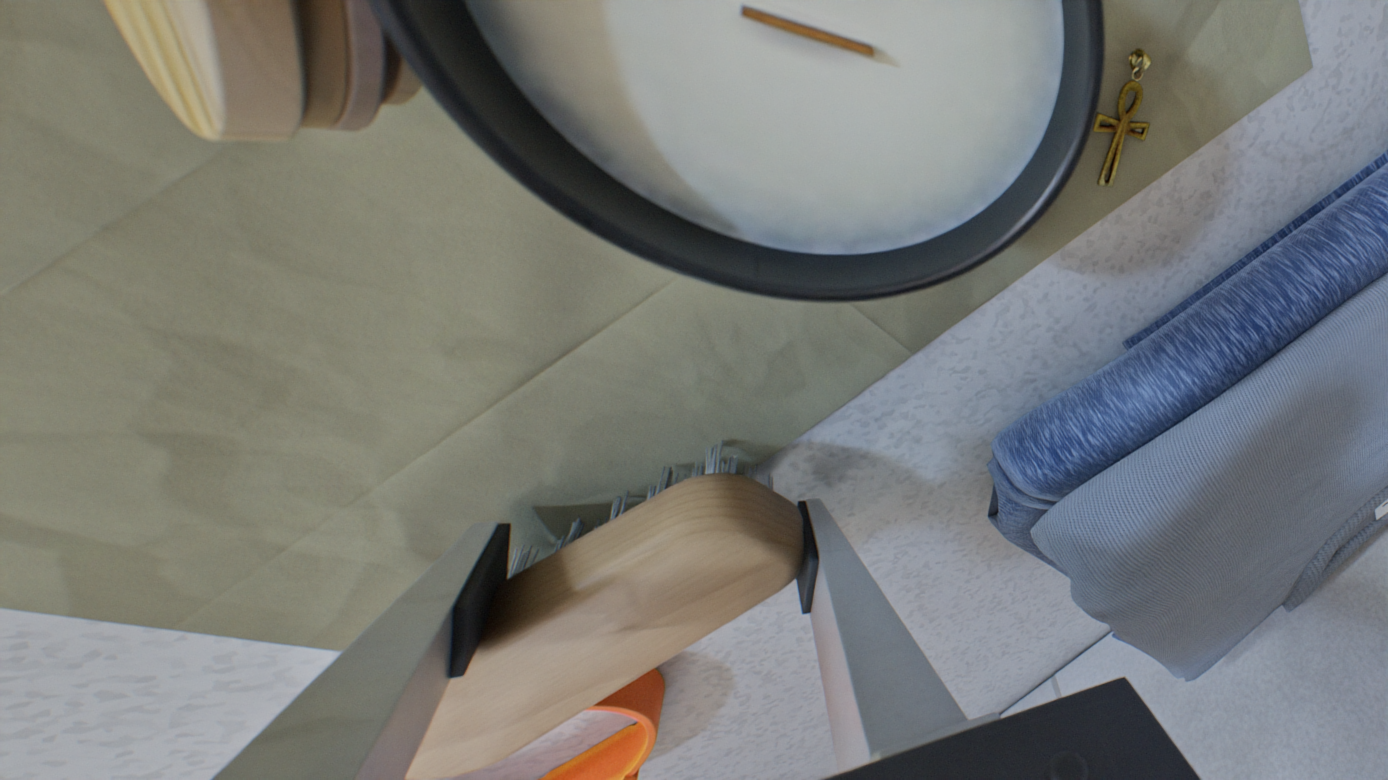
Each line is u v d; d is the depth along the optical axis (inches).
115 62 3.29
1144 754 3.73
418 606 4.38
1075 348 7.87
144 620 4.81
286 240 3.97
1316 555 10.47
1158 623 8.23
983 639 10.92
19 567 4.28
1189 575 7.72
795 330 5.94
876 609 5.49
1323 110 7.52
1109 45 5.77
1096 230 6.96
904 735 4.31
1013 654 11.75
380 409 4.74
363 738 3.46
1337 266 6.89
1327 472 8.50
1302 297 6.84
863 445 7.17
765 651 8.42
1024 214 3.45
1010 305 7.00
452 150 4.10
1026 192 3.55
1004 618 10.85
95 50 3.24
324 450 4.72
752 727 9.26
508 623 4.97
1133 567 6.44
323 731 3.45
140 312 3.86
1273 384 6.34
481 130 2.20
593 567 5.12
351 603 5.47
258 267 3.99
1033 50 3.30
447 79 2.10
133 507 4.38
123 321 3.84
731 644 8.04
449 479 5.26
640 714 7.10
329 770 3.27
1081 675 12.67
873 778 3.16
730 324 5.62
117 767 5.37
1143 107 6.31
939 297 6.48
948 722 4.51
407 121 3.92
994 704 12.59
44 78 3.22
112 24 3.22
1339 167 8.23
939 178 3.47
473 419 5.08
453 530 5.52
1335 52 7.10
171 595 4.80
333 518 5.02
